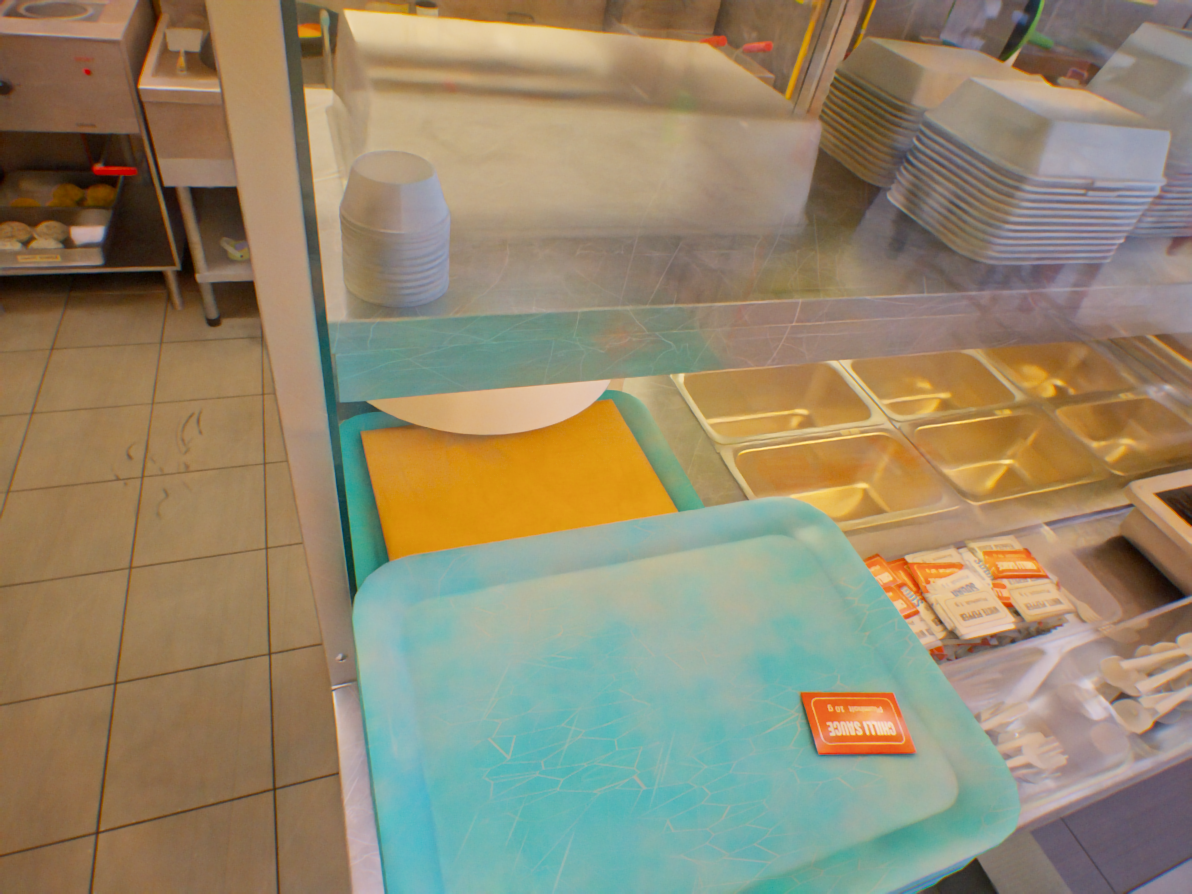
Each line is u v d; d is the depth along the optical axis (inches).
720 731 18.94
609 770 17.67
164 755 52.94
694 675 20.06
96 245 87.63
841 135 30.25
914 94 26.99
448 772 16.96
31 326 84.85
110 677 56.39
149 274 96.53
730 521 24.05
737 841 16.93
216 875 47.97
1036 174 23.09
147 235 91.44
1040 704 30.10
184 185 76.77
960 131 24.98
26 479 68.76
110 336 85.99
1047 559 36.84
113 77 71.40
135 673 56.99
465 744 17.52
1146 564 37.89
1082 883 57.67
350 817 22.41
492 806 16.57
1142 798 64.28
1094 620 34.18
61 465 70.72
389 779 16.00
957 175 25.31
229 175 77.64
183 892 46.92
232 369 85.47
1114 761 28.65
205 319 91.52
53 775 50.55
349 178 15.68
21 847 46.99
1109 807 63.10
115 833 48.68
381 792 15.77
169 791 51.22
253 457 75.94
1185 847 61.43
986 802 18.23
